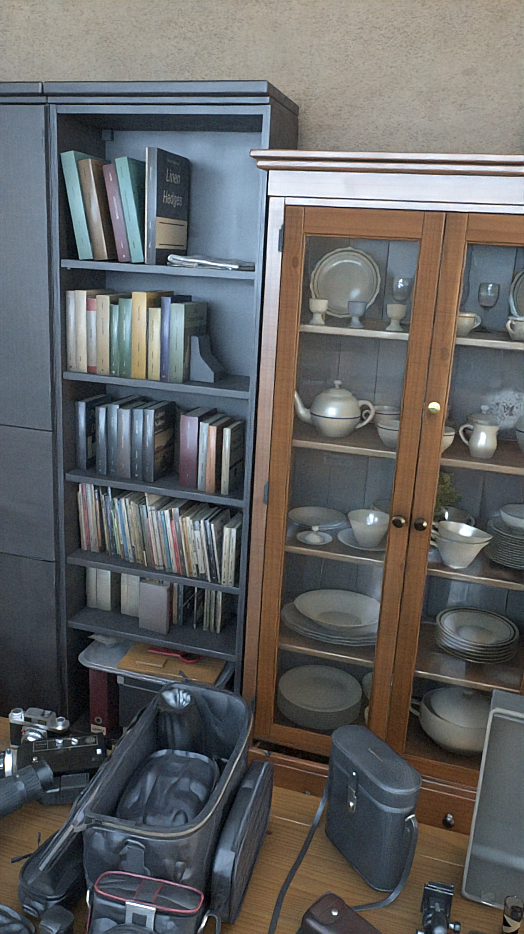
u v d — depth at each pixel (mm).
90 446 2328
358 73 2028
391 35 1982
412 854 1391
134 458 2243
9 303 2151
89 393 2356
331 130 2084
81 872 1374
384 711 2036
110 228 2106
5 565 2390
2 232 2101
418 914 1399
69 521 2340
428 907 1367
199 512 2270
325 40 2031
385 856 1414
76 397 2283
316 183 1742
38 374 2181
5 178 2058
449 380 1772
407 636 1962
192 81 1835
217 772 1428
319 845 1549
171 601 2412
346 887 1450
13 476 2296
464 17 1923
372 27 1990
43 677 2459
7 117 2012
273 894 1424
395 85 2009
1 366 2211
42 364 2169
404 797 1376
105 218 2083
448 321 1736
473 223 1669
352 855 1486
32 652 2447
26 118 1997
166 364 2104
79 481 2265
